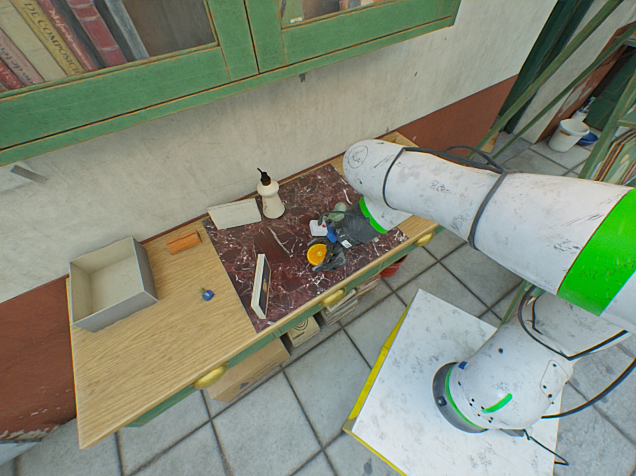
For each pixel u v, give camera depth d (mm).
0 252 659
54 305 833
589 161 750
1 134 376
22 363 918
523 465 601
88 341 685
